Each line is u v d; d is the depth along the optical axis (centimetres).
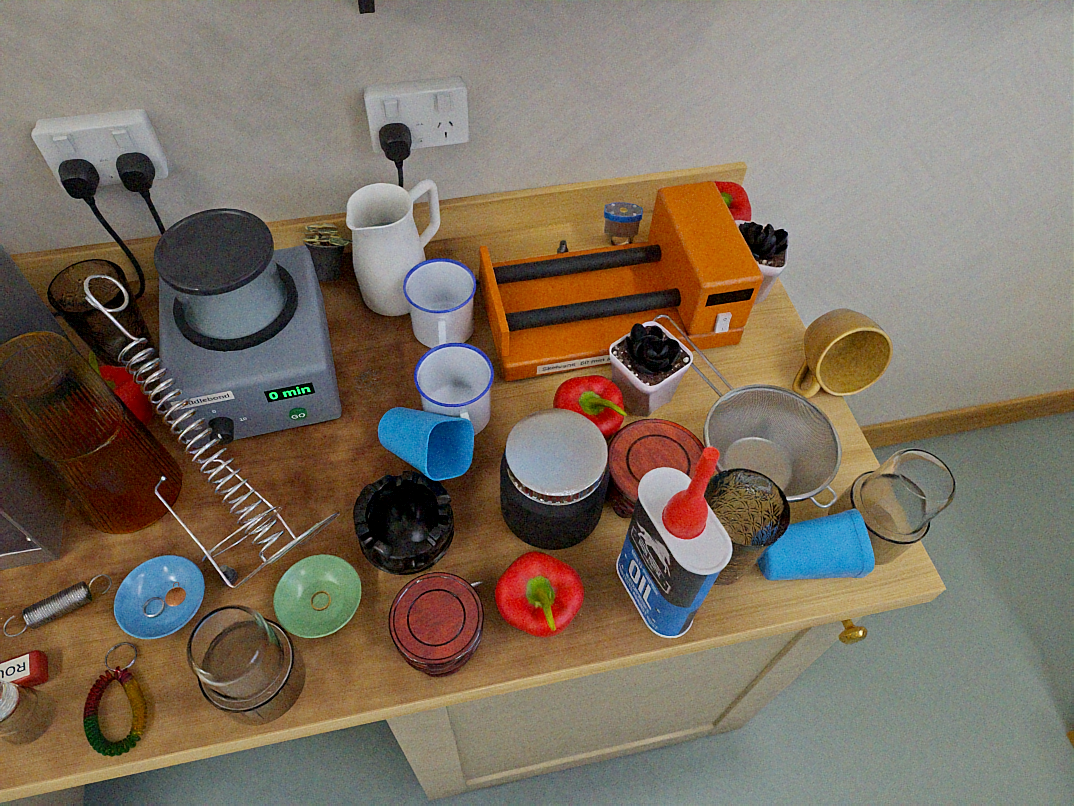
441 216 104.9
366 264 93.1
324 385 84.2
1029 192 129.5
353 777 151.3
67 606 76.1
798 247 128.4
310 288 88.2
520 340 93.4
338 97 89.4
